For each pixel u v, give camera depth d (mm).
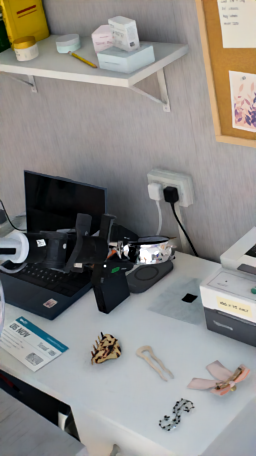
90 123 2132
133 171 2105
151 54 1691
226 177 1879
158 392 1621
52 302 1956
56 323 1906
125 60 1650
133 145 2054
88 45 1908
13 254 1497
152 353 1724
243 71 1679
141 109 1968
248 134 1753
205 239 2038
